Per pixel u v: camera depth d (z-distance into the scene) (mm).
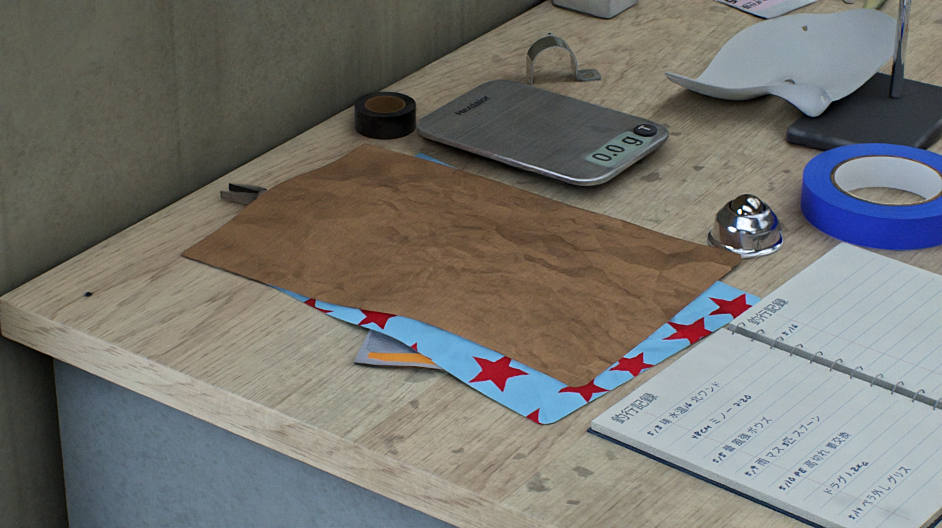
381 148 1723
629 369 1440
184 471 1506
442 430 1378
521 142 1696
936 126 1736
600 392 1415
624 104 1800
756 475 1323
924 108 1763
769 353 1446
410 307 1482
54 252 1564
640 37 1921
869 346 1455
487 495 1317
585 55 1886
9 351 1555
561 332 1462
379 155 1712
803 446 1351
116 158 1589
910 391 1408
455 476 1334
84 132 1554
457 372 1428
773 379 1418
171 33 1599
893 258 1576
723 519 1297
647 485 1327
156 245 1586
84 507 1589
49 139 1527
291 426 1392
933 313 1493
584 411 1398
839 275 1538
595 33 1928
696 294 1524
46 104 1515
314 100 1763
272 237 1585
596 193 1661
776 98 1812
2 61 1469
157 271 1553
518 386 1415
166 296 1522
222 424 1431
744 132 1755
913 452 1346
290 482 1446
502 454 1355
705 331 1482
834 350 1450
